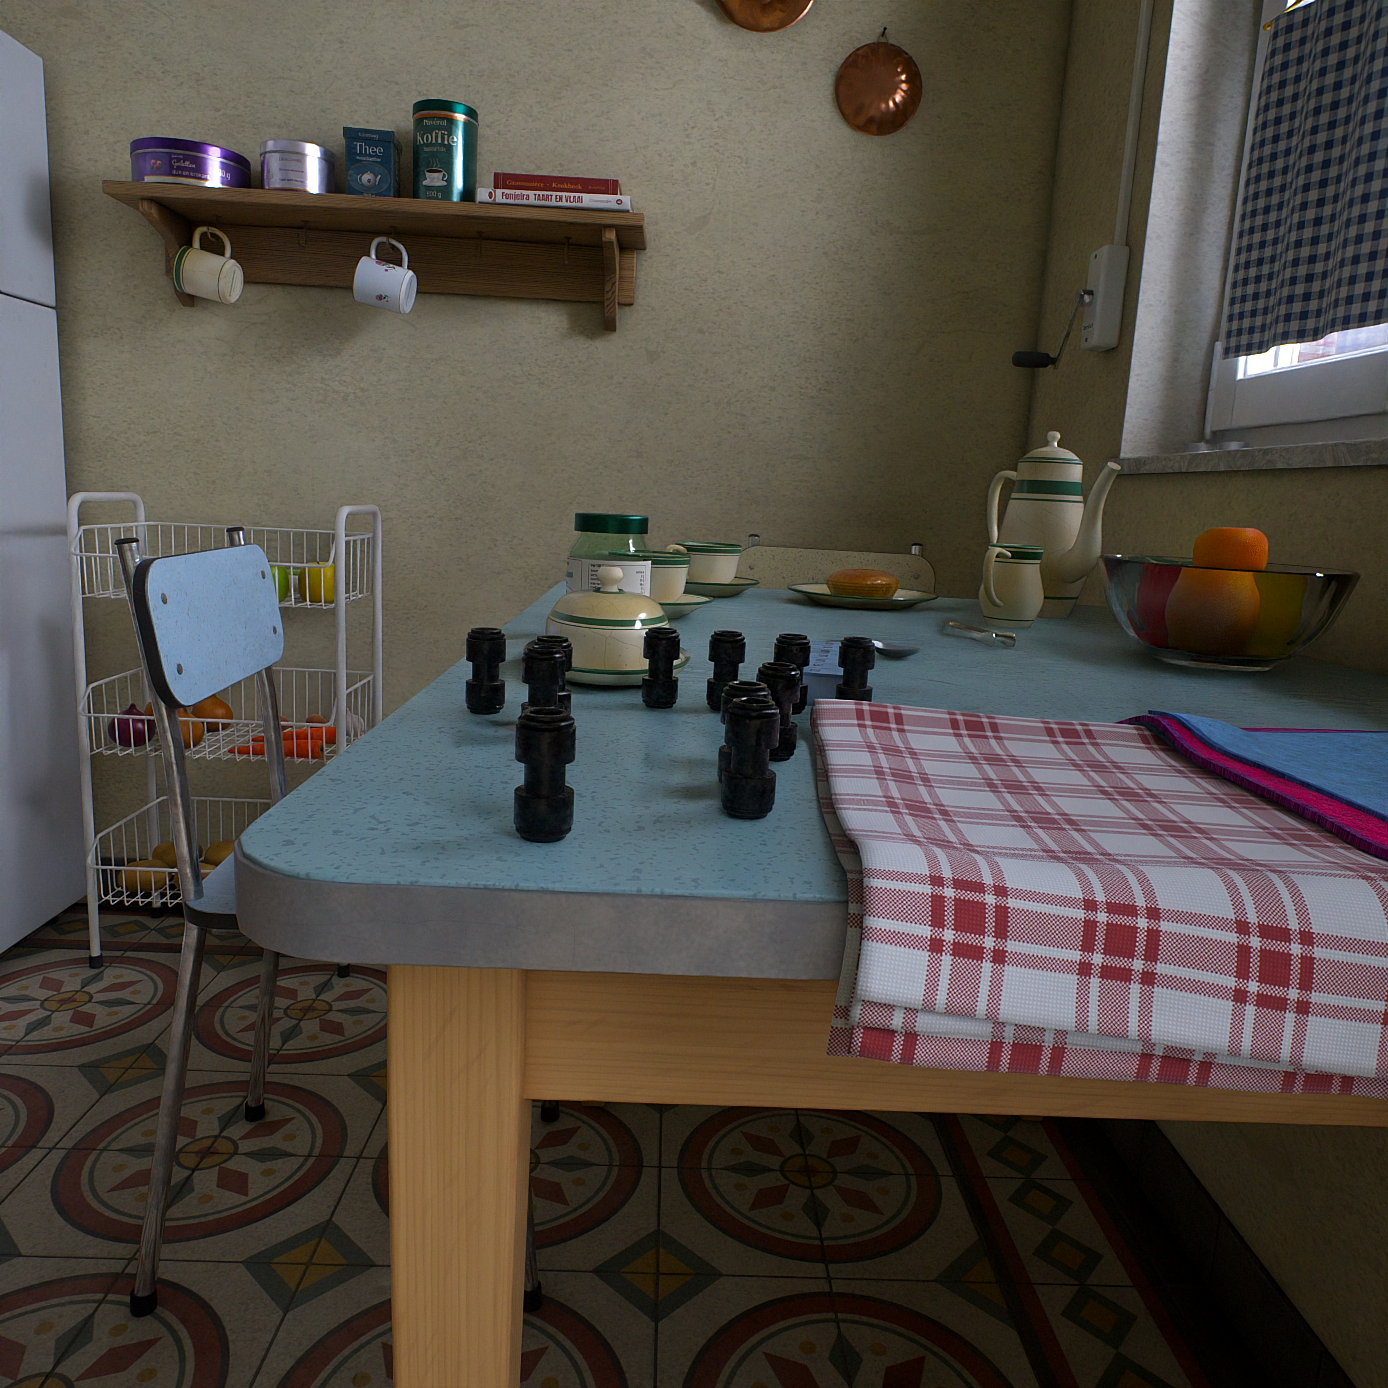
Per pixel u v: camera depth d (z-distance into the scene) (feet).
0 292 5.922
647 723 2.015
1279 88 4.630
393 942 1.178
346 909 1.169
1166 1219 4.498
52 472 6.454
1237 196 5.183
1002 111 6.482
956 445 6.834
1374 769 1.822
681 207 6.534
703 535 6.896
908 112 6.410
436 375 6.675
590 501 6.839
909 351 6.722
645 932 1.183
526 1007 1.463
